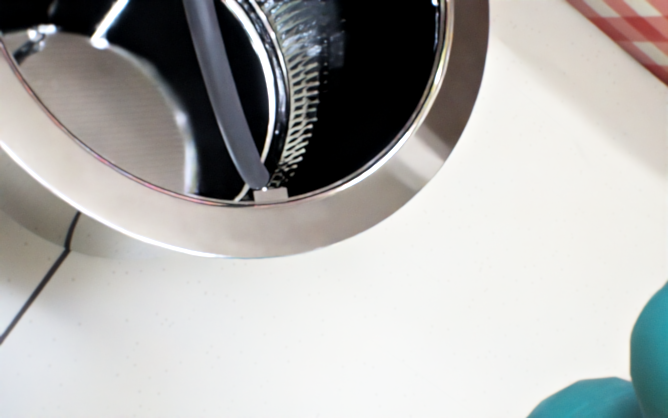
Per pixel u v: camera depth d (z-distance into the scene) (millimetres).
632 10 238
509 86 252
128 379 200
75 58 205
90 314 199
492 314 238
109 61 208
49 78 202
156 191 136
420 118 156
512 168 248
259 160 137
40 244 197
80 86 205
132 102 209
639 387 87
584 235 254
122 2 211
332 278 222
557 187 253
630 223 261
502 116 249
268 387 212
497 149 247
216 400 207
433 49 162
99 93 206
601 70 265
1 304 192
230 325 211
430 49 163
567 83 260
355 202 149
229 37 220
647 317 87
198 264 210
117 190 134
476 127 245
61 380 195
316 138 199
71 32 206
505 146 248
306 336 218
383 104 173
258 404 211
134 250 188
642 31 247
